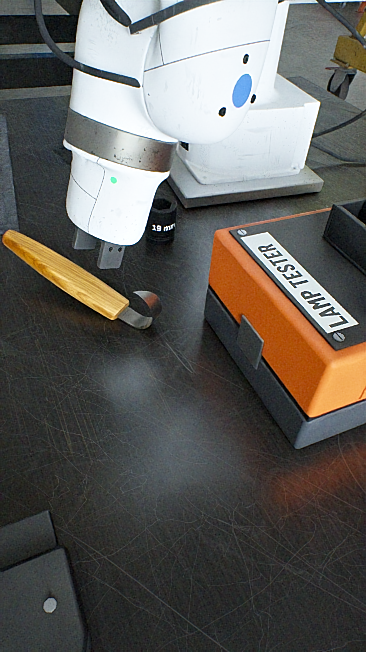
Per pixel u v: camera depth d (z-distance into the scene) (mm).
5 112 674
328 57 3205
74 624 206
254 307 308
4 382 332
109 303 380
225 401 333
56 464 290
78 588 242
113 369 347
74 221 350
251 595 245
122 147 303
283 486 289
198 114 270
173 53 249
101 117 296
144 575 248
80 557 252
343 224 309
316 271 303
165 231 452
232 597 243
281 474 295
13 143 605
